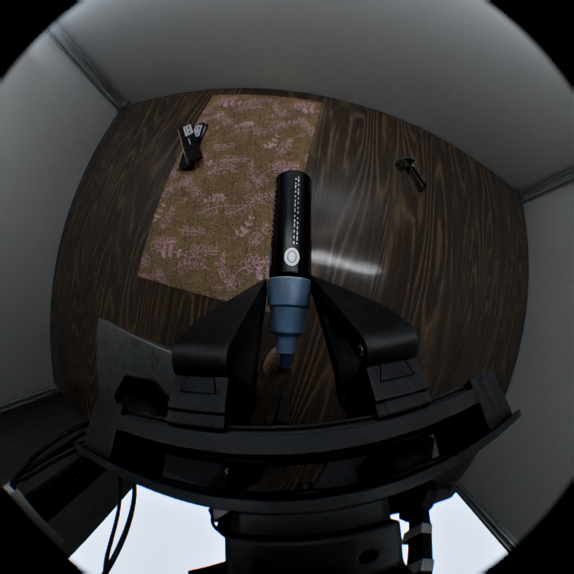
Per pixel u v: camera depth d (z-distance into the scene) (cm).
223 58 30.7
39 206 29.4
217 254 39.5
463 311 38.0
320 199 40.0
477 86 17.1
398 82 28.8
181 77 36.1
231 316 8.4
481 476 26.4
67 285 41.0
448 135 37.5
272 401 38.4
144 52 22.7
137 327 39.7
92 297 40.5
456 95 23.5
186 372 6.2
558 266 23.6
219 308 9.1
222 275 39.3
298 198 12.6
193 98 42.6
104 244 41.0
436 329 38.1
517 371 34.4
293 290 11.7
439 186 39.5
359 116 40.9
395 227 39.3
